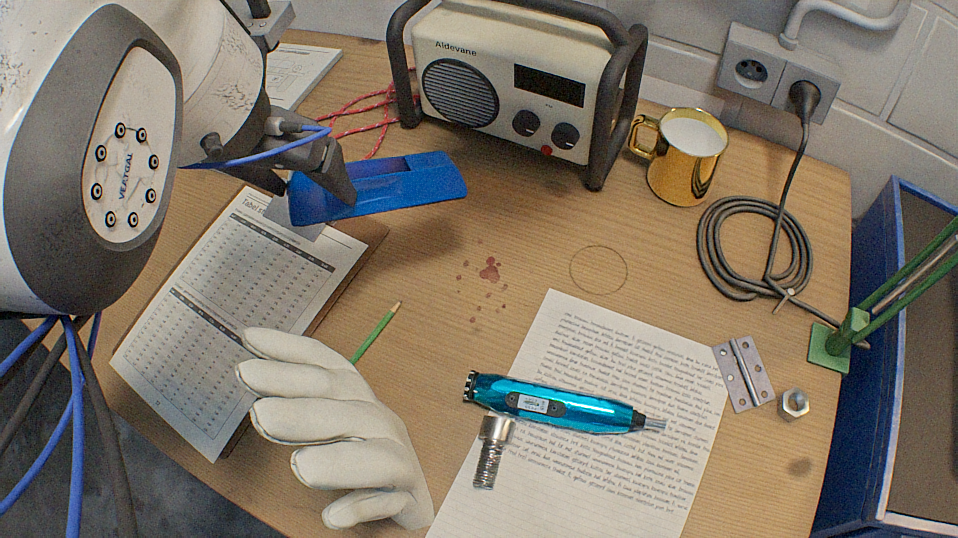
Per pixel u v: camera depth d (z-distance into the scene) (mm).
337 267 601
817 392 510
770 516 447
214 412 512
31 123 115
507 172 671
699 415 506
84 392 1442
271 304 578
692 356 539
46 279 129
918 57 480
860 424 495
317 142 327
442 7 606
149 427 504
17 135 112
